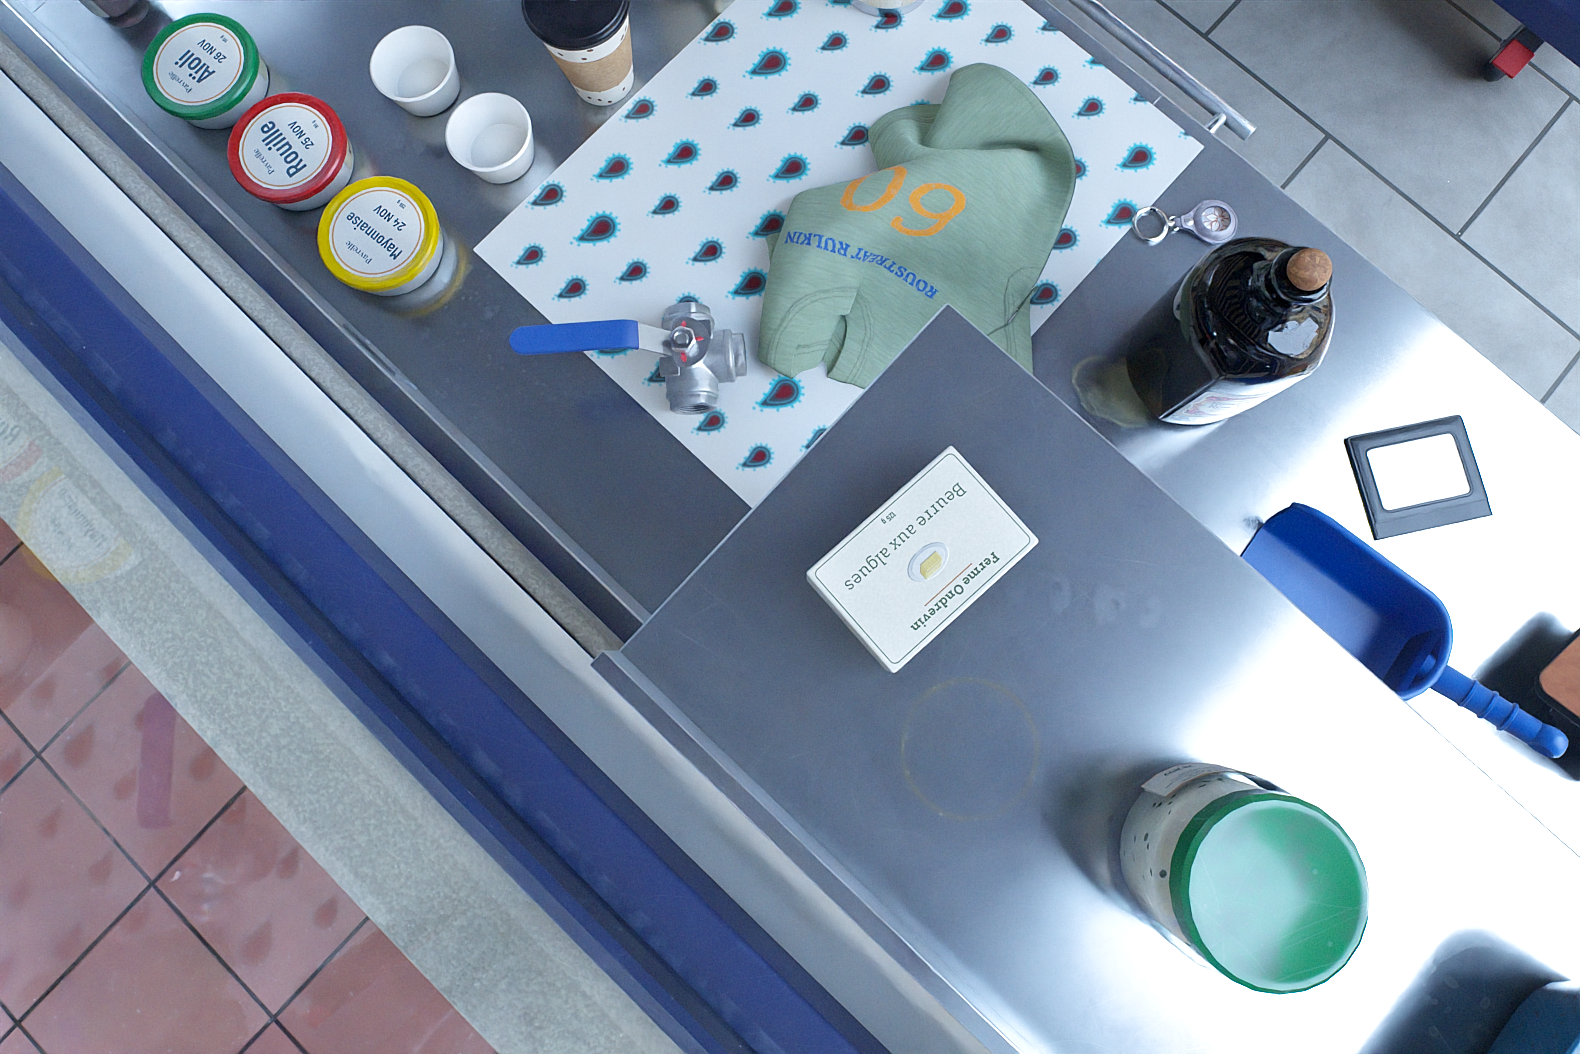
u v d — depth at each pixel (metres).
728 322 0.801
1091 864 0.377
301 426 0.582
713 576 0.397
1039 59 0.844
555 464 0.782
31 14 0.837
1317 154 1.782
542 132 0.833
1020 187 0.798
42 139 0.615
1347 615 0.758
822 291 0.772
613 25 0.730
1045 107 0.783
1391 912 0.374
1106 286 0.808
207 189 0.783
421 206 0.785
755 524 0.401
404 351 0.798
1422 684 0.696
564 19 0.728
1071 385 0.793
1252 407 0.790
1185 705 0.388
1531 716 0.677
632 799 0.545
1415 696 0.694
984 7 0.853
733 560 0.398
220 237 0.726
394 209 0.784
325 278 0.809
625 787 0.546
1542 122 1.795
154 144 0.743
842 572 0.365
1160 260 0.813
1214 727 0.386
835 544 0.399
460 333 0.801
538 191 0.822
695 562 0.768
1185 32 1.825
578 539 0.771
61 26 0.852
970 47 0.846
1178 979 0.370
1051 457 0.406
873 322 0.796
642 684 0.366
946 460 0.373
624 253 0.812
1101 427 0.787
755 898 0.536
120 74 0.843
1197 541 0.399
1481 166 1.779
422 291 0.807
